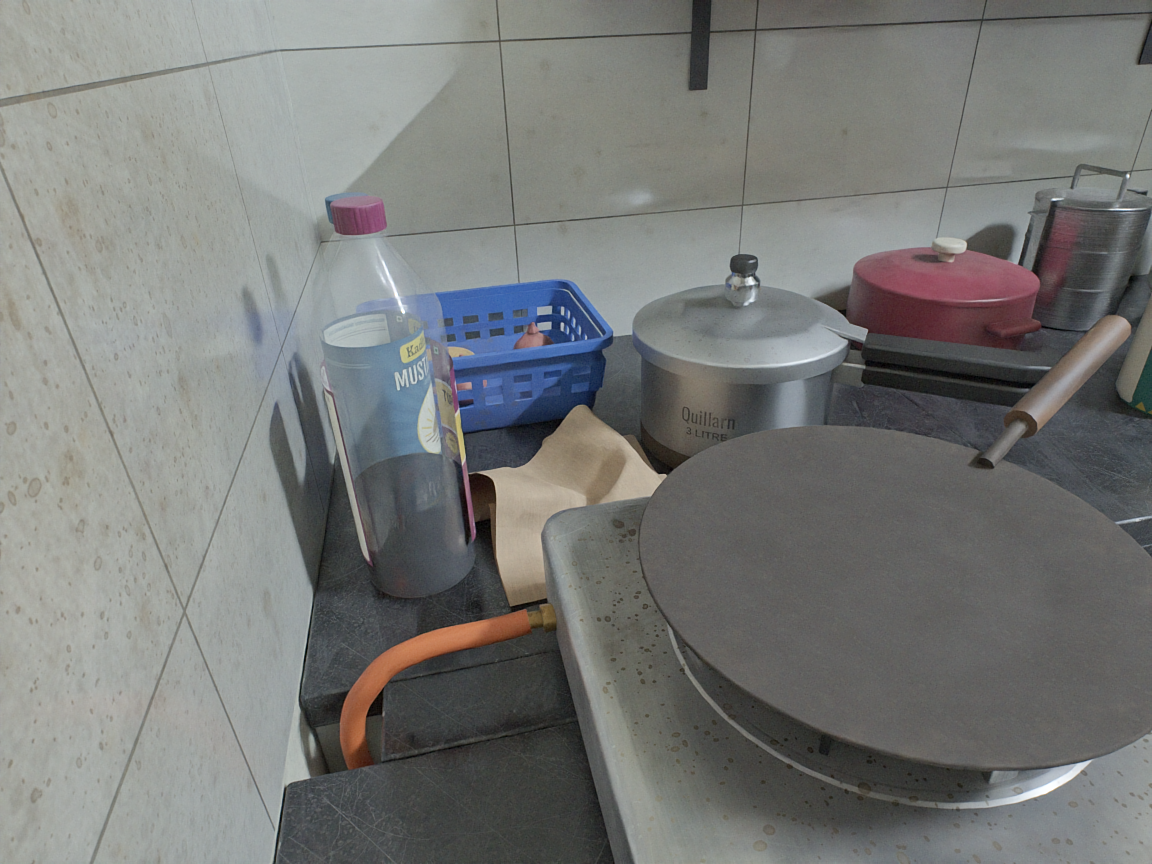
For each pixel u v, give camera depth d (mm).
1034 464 676
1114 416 748
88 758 224
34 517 213
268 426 494
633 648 375
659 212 919
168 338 336
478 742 437
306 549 557
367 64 772
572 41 804
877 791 300
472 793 406
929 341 621
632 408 800
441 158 833
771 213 953
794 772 310
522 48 797
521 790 406
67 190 260
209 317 400
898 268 862
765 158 916
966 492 414
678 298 699
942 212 1007
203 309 392
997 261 868
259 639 410
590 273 939
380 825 391
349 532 620
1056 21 912
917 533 387
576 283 941
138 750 255
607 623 391
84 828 217
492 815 394
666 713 339
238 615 380
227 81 513
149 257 327
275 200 622
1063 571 355
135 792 249
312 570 567
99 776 229
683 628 321
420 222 862
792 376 599
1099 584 343
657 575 353
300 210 739
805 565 368
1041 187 1022
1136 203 876
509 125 832
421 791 408
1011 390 585
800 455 451
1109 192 922
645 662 366
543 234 901
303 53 755
